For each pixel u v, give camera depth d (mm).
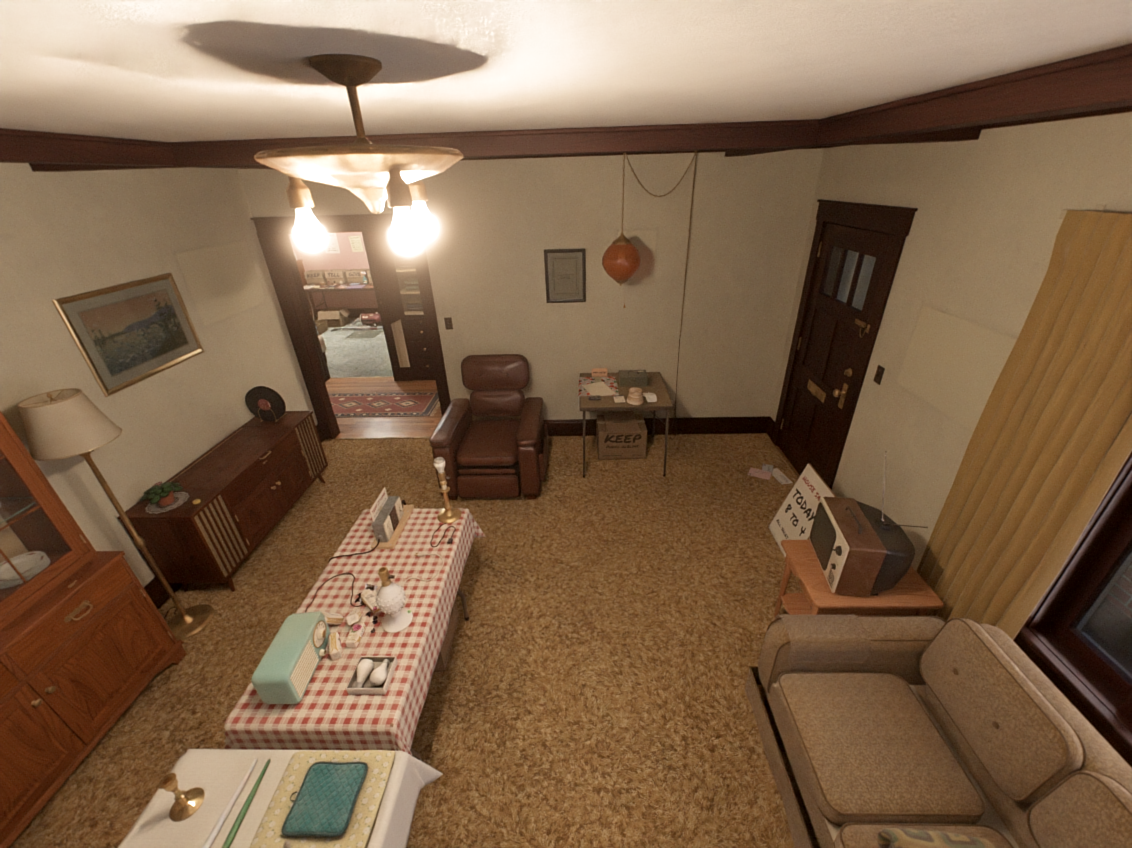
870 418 3085
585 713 2360
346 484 4230
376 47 808
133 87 1058
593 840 1913
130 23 654
